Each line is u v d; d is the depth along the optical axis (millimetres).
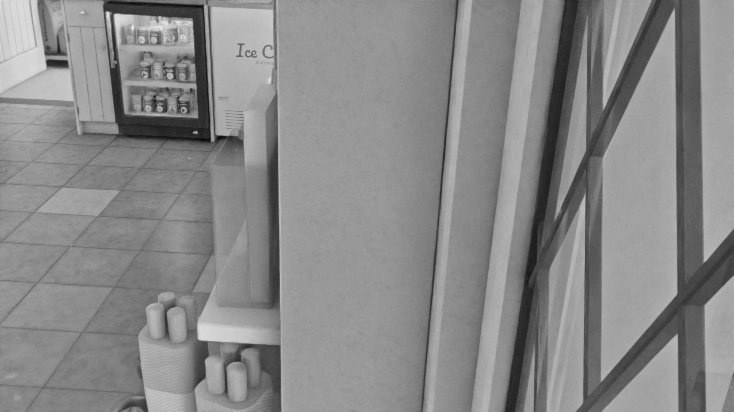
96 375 2565
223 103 4655
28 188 3992
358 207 586
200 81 4551
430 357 599
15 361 2619
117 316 2903
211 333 745
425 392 638
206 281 3173
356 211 588
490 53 473
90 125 4821
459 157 503
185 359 938
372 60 537
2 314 2884
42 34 6258
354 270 611
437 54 533
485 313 534
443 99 546
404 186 577
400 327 632
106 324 2850
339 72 542
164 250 3412
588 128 349
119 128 4743
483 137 496
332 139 564
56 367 2598
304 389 664
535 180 447
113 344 2734
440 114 551
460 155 502
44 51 6319
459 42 487
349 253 604
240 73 4568
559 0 403
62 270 3211
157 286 3120
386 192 580
